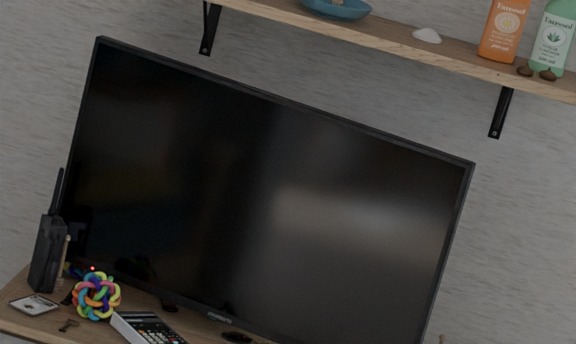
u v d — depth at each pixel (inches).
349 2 118.60
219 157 117.23
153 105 118.35
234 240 117.93
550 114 120.63
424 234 112.87
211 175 117.69
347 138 113.63
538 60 115.39
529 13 119.16
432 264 113.04
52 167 127.54
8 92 126.67
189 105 117.36
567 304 123.75
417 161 112.16
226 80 116.18
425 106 121.92
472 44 119.63
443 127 122.08
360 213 114.24
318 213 115.33
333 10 114.09
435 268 113.01
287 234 116.42
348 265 115.20
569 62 119.54
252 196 116.86
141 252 120.70
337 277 115.65
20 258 129.72
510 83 112.23
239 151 116.62
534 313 124.31
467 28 120.10
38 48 125.48
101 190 120.98
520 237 123.11
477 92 121.08
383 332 115.14
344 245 115.05
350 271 115.23
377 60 121.67
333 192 114.67
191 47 123.62
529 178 121.97
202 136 117.42
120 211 120.73
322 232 115.46
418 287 113.68
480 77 112.45
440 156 111.55
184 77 117.13
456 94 121.35
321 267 115.94
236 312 118.84
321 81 122.69
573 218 122.16
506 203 122.68
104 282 117.94
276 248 116.89
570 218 122.19
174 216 119.27
